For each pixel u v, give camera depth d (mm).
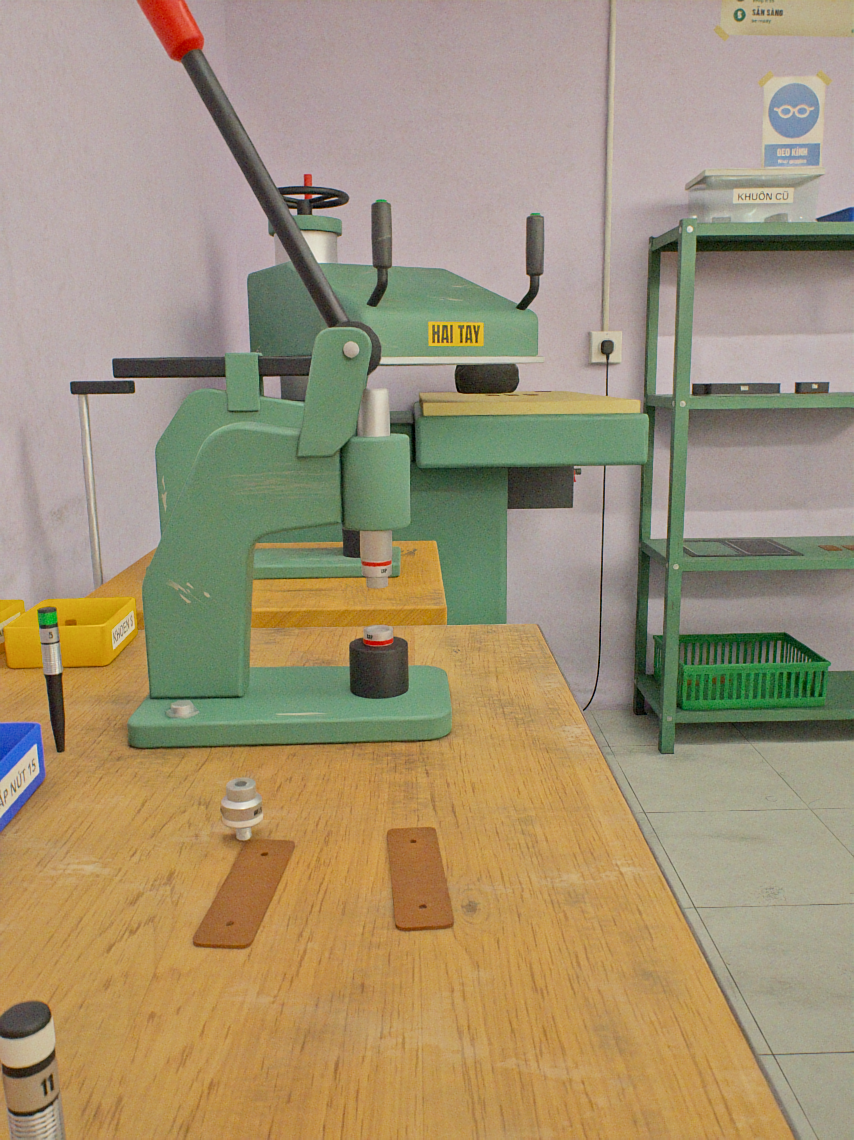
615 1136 293
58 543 1251
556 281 2611
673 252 2601
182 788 544
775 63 2507
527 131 2530
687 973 372
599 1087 313
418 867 451
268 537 1962
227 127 576
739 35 2492
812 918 1770
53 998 361
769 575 2794
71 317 1311
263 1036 339
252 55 2478
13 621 782
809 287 2628
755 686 2703
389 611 962
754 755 2520
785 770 2423
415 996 360
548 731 624
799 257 2611
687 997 358
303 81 2494
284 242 592
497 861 459
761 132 2542
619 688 2857
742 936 1717
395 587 1045
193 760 584
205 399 1084
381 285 1488
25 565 1143
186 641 632
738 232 2267
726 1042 333
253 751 597
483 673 745
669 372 2668
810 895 1847
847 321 2649
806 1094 1339
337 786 545
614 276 2611
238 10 2455
